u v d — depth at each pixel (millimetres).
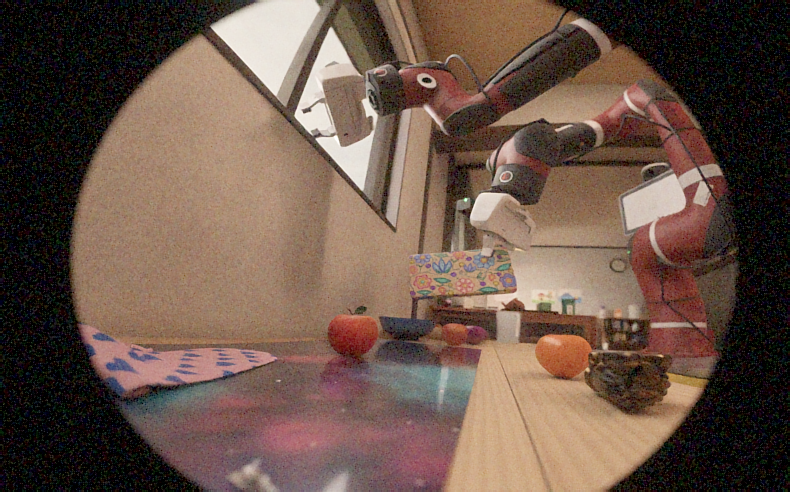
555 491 70
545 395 204
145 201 276
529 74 442
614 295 4587
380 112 562
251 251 432
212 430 89
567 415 152
